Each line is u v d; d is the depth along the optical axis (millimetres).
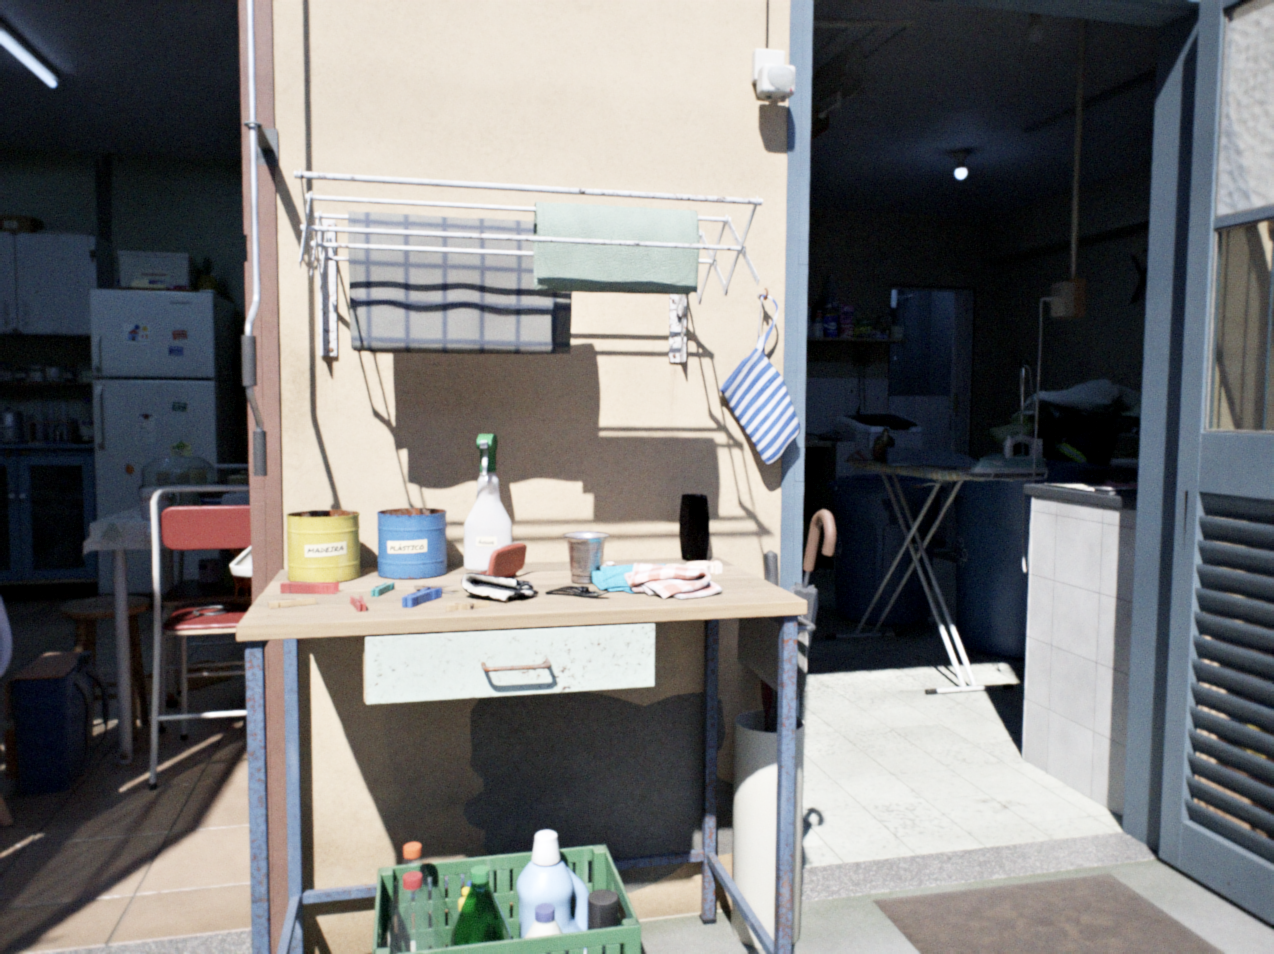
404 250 1647
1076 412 5783
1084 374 6520
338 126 1854
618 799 2078
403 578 1781
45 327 5309
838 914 2146
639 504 2046
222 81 4312
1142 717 2498
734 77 2026
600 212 1624
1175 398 2380
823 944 2026
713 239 2040
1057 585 2916
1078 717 2830
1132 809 2536
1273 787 2494
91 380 5575
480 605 1543
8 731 2760
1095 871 2351
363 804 1956
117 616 2945
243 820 2601
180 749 3126
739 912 1880
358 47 1852
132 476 5103
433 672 1485
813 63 4036
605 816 2074
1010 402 7329
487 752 2004
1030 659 3047
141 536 2898
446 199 1911
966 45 3824
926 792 2822
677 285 1656
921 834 2549
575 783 2053
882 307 7225
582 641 1537
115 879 2276
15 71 4212
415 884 1589
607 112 1972
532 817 2037
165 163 5669
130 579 5137
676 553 2073
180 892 2219
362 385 1899
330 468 1896
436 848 1997
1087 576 2786
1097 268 6390
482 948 1567
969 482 4370
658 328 2026
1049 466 4350
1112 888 2257
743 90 2032
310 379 1876
